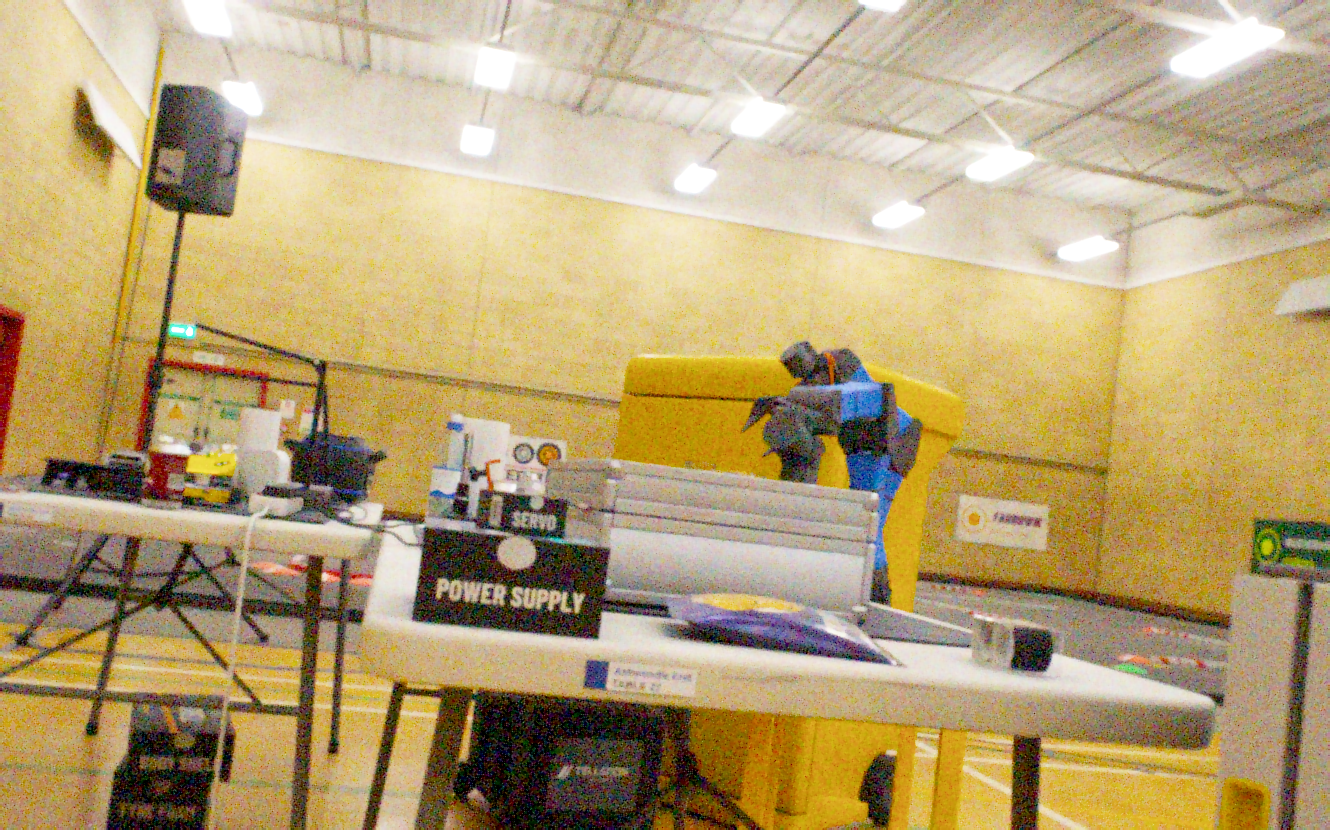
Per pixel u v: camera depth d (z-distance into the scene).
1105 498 22.617
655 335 20.940
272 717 3.934
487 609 0.955
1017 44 15.947
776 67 17.929
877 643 1.168
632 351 20.836
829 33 16.324
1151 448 21.448
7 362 14.473
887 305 21.893
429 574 0.948
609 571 1.248
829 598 1.303
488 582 0.956
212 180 5.364
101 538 5.051
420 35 15.473
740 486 1.283
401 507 19.875
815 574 1.300
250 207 19.578
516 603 0.959
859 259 21.818
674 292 21.046
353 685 4.674
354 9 17.428
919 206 20.052
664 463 3.603
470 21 17.577
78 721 3.554
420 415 20.010
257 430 3.269
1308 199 18.467
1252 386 19.109
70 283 16.321
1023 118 18.728
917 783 4.146
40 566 7.280
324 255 19.796
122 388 19.030
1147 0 14.254
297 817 2.152
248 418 3.273
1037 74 17.006
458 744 1.101
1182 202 21.557
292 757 3.444
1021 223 22.546
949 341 22.123
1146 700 1.054
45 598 5.961
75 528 1.935
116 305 18.950
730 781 3.277
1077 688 1.046
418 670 0.921
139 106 18.548
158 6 18.412
